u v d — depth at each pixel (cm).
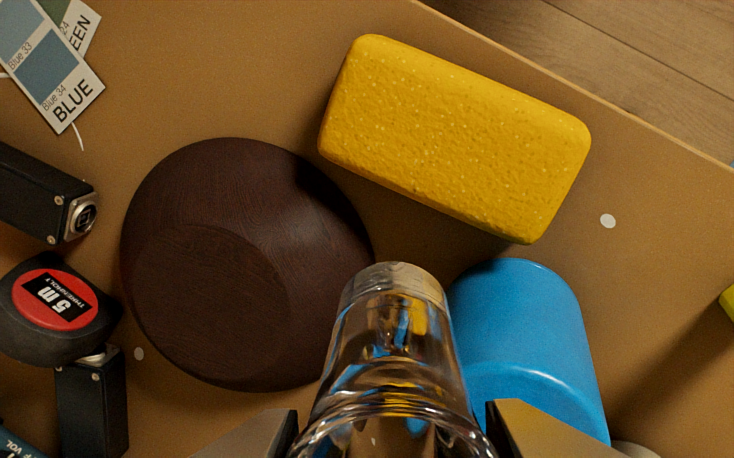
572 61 99.6
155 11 34.5
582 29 97.6
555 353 25.1
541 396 23.6
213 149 35.1
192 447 45.5
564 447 11.6
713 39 93.8
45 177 37.8
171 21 34.4
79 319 38.6
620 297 33.8
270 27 33.2
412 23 31.4
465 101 27.9
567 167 27.9
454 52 31.4
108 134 37.9
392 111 28.8
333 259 34.0
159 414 45.1
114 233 40.4
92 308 40.0
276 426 13.6
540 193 28.5
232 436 13.1
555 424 12.7
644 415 35.9
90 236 41.0
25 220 37.9
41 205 37.2
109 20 35.3
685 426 35.6
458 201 29.6
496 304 28.8
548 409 23.7
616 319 34.3
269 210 32.9
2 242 43.0
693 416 35.2
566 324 28.5
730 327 33.0
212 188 33.4
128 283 35.6
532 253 34.1
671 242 32.1
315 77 33.6
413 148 29.1
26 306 36.9
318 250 33.5
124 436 45.8
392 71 28.2
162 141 37.2
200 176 34.0
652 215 31.9
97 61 36.4
